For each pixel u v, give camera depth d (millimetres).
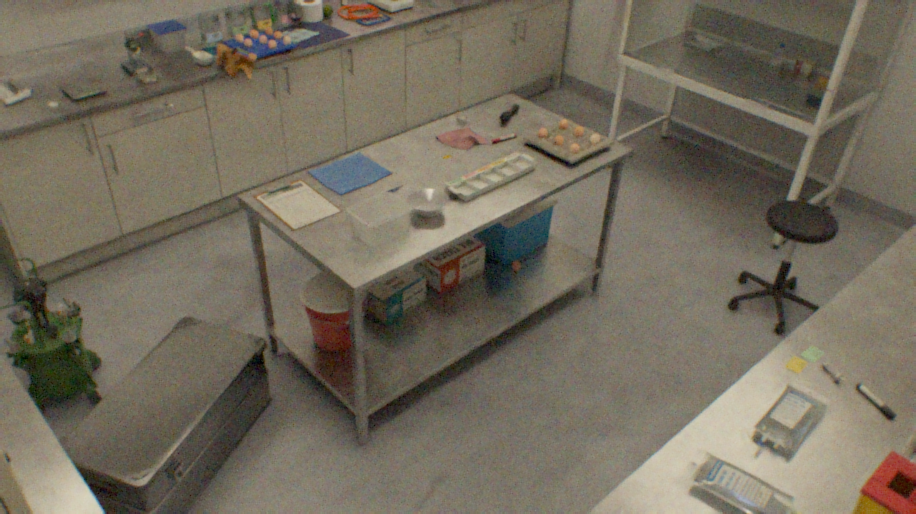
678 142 5527
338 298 3271
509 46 5557
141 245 4310
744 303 4061
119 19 4231
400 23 4718
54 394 3261
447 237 2925
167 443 2759
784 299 4099
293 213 3021
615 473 3142
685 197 4915
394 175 3289
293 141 4620
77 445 2740
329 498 3003
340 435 3259
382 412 3370
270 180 4720
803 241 3618
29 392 3244
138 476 2633
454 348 3422
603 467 3165
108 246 4176
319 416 3340
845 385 2307
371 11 4878
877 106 4500
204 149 4228
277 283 4078
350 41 4517
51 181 3732
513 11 5414
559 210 4745
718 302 4061
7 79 3876
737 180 5110
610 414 3401
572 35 5976
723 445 2106
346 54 4590
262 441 3220
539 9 5594
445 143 3533
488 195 3181
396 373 3285
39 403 3263
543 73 5974
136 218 4139
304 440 3231
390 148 3483
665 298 4075
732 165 5275
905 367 2379
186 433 2799
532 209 3860
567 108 5931
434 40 5026
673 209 4794
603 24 5718
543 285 3809
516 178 3300
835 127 4730
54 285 4009
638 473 2021
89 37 4160
